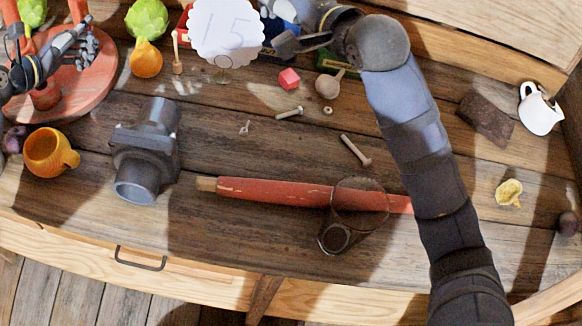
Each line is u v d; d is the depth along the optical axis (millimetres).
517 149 866
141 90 790
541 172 844
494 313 276
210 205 677
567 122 945
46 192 635
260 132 776
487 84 978
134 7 799
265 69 871
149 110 655
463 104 887
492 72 979
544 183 824
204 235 646
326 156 769
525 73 956
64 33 606
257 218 677
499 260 696
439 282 384
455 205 435
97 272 1189
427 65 971
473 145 847
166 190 679
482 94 951
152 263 1224
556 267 701
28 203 616
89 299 1327
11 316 1200
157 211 655
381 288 667
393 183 758
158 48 862
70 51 662
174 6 938
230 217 671
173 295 1197
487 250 451
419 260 676
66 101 706
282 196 669
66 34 604
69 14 893
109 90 765
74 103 707
